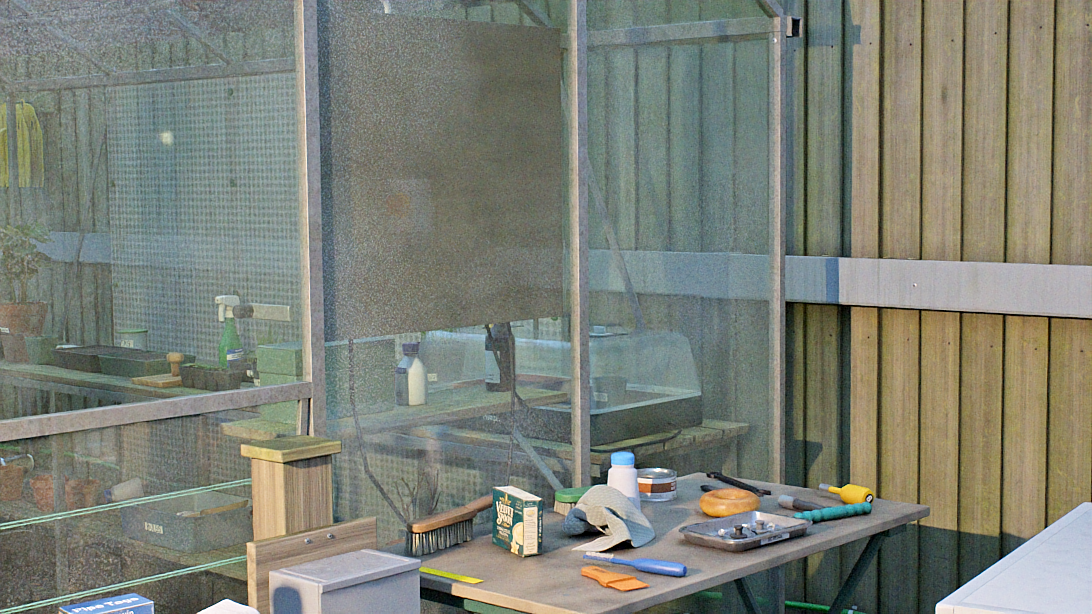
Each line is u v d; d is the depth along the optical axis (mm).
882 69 3646
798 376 3847
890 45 3625
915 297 3543
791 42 3796
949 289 3486
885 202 3664
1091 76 3310
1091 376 3355
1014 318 3471
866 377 3722
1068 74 3349
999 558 3530
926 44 3567
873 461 3723
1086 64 3317
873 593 3748
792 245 3834
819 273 3706
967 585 2241
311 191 2471
